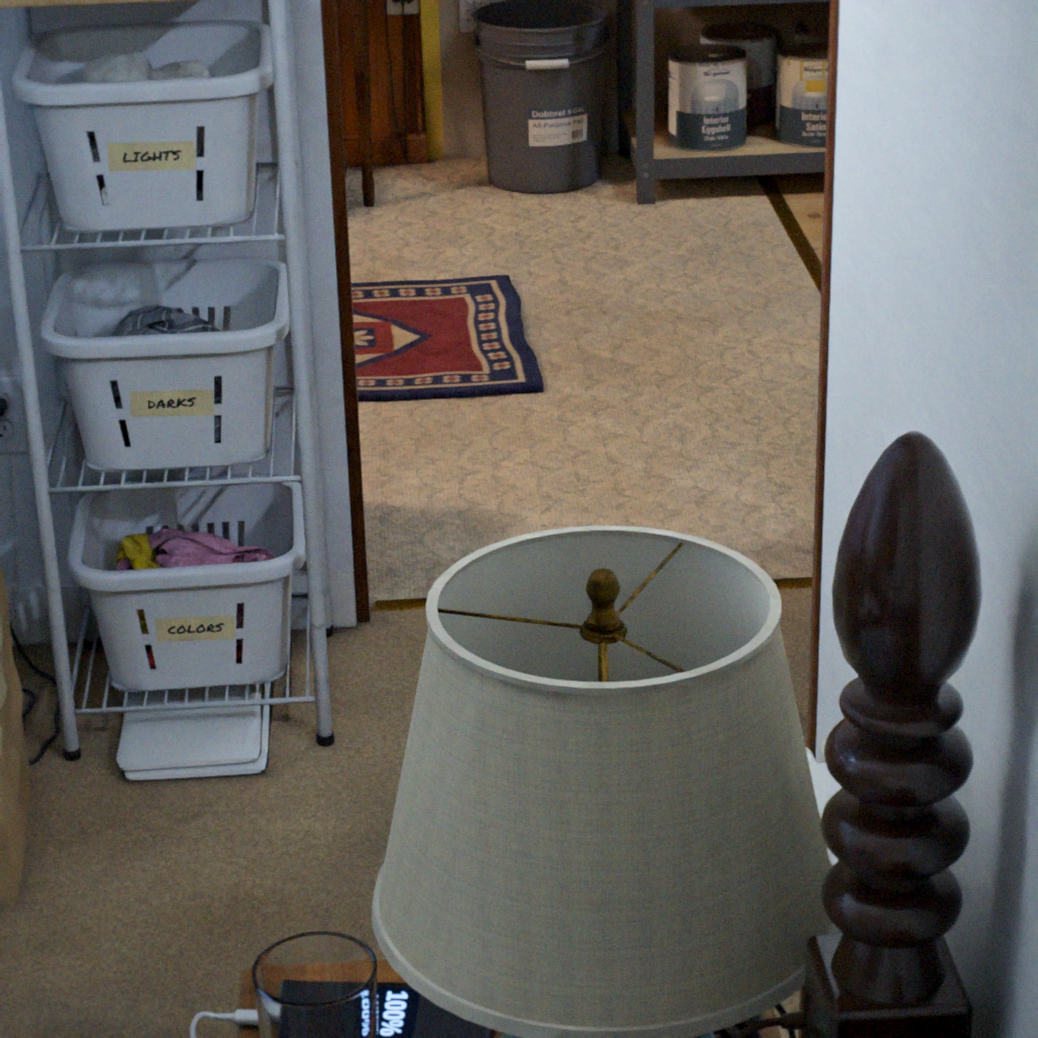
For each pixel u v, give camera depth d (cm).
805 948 125.1
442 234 507.4
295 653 341.1
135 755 311.7
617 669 138.2
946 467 106.7
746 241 498.7
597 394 425.4
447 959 123.3
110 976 272.6
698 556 131.2
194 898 286.3
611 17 545.6
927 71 122.2
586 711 116.8
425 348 446.0
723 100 517.7
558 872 119.0
